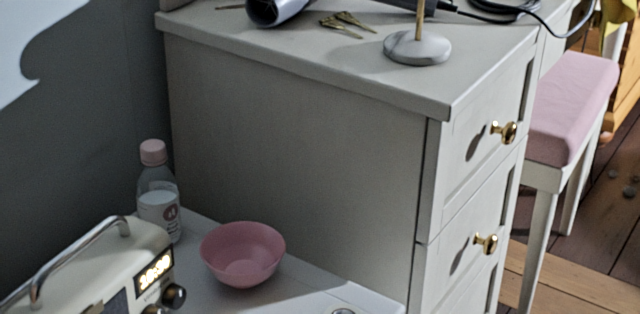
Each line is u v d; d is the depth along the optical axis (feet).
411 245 3.407
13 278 3.492
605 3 4.205
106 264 2.730
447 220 3.485
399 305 3.199
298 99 3.400
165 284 2.961
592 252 6.200
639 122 7.936
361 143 3.315
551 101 5.100
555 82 5.326
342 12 3.601
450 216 3.503
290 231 3.784
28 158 3.356
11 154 3.274
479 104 3.368
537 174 4.916
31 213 3.465
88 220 3.782
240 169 3.788
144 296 2.857
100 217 3.846
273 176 3.686
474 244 3.930
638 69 7.586
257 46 3.347
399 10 3.706
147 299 2.880
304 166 3.550
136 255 2.794
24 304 2.557
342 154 3.398
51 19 3.235
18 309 2.537
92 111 3.586
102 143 3.702
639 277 5.966
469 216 3.749
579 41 7.025
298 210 3.692
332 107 3.316
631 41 6.832
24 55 3.177
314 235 3.706
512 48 3.392
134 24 3.641
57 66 3.336
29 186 3.408
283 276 3.326
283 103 3.456
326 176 3.504
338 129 3.350
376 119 3.218
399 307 3.191
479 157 3.686
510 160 4.058
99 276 2.683
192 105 3.778
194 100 3.756
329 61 3.234
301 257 3.821
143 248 2.824
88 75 3.499
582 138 4.889
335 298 3.225
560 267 6.039
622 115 7.310
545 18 3.677
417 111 3.044
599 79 5.382
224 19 3.561
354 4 3.752
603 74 5.451
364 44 3.381
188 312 3.133
